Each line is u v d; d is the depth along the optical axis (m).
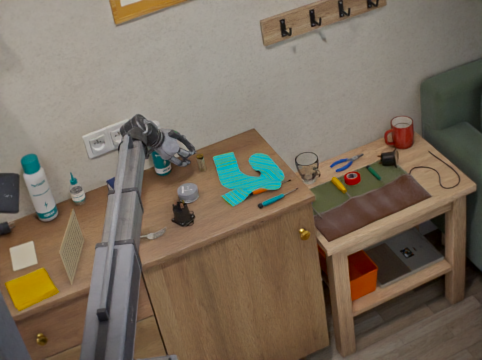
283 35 2.832
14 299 2.457
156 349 2.714
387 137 3.230
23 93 2.582
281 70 2.923
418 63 3.150
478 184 2.968
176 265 2.574
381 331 3.229
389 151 3.161
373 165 3.107
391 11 2.983
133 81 2.718
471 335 3.135
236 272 2.685
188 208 2.626
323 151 3.175
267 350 2.924
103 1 2.540
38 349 2.522
